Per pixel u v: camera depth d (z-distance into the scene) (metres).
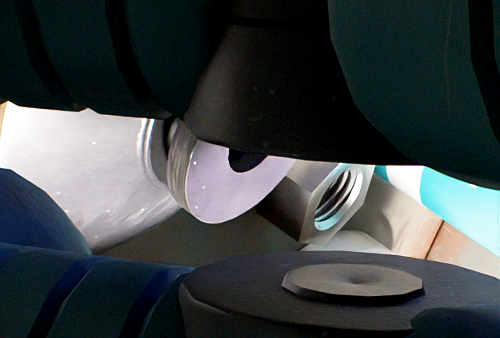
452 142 0.086
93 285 0.108
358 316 0.098
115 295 0.107
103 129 0.301
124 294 0.107
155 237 0.370
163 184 0.321
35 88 0.104
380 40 0.084
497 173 0.087
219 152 0.307
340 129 0.092
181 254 0.386
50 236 0.136
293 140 0.093
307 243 0.405
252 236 0.414
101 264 0.111
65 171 0.305
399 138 0.090
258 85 0.094
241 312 0.098
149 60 0.098
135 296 0.107
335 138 0.092
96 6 0.096
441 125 0.085
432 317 0.097
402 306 0.102
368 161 0.092
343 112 0.092
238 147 0.095
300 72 0.092
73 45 0.099
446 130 0.085
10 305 0.108
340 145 0.092
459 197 0.412
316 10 0.091
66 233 0.139
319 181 0.390
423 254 0.534
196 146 0.298
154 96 0.102
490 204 0.406
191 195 0.308
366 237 0.466
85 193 0.313
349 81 0.089
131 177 0.315
